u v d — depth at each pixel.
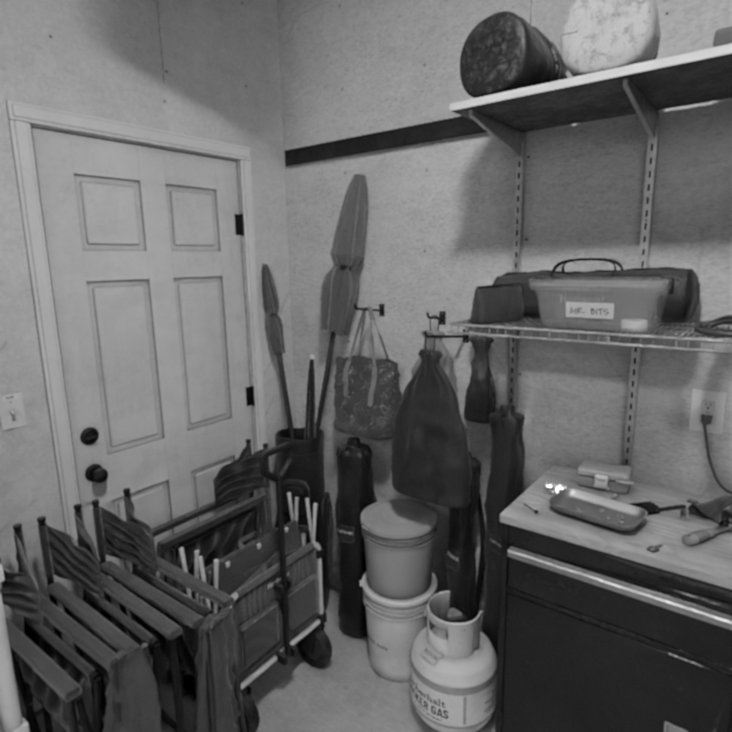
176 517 2.266
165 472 2.202
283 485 2.409
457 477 1.880
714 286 1.585
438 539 2.352
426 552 2.083
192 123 2.131
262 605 1.948
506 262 1.957
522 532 1.518
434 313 2.176
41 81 1.694
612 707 1.442
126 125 1.907
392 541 2.028
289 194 2.547
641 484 1.727
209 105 2.183
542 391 1.956
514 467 1.885
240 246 2.386
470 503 2.019
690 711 1.321
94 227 1.876
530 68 1.419
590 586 1.423
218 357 2.356
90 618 1.541
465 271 2.062
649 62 1.227
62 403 1.828
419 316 2.221
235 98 2.280
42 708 1.756
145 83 1.962
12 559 1.771
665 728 1.364
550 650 1.526
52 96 1.723
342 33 2.220
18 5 1.624
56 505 1.866
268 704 2.068
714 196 1.549
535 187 1.851
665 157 1.606
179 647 1.705
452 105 1.530
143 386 2.086
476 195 1.984
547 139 1.801
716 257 1.570
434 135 2.025
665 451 1.740
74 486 1.890
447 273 2.110
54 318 1.782
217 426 2.388
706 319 1.611
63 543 1.679
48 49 1.701
